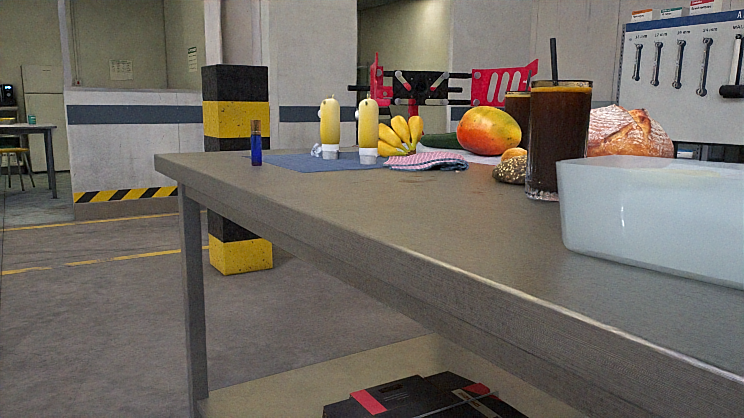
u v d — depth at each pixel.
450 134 1.486
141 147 4.947
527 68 3.257
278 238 0.832
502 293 0.381
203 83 3.295
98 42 8.331
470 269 0.418
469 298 0.410
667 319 0.324
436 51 8.796
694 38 3.158
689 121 3.223
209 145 3.305
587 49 6.527
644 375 0.297
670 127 3.319
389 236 0.519
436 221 0.587
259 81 3.206
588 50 6.517
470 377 1.501
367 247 0.526
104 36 8.360
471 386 1.396
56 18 8.003
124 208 4.951
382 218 0.599
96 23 8.277
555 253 0.465
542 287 0.379
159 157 1.250
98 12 8.268
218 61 3.105
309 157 1.242
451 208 0.660
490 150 1.271
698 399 0.274
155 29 8.715
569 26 6.705
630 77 3.503
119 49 8.495
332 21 5.720
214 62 3.166
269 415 1.309
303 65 5.631
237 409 1.333
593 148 1.034
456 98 6.740
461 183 0.868
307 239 0.636
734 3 5.179
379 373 1.518
